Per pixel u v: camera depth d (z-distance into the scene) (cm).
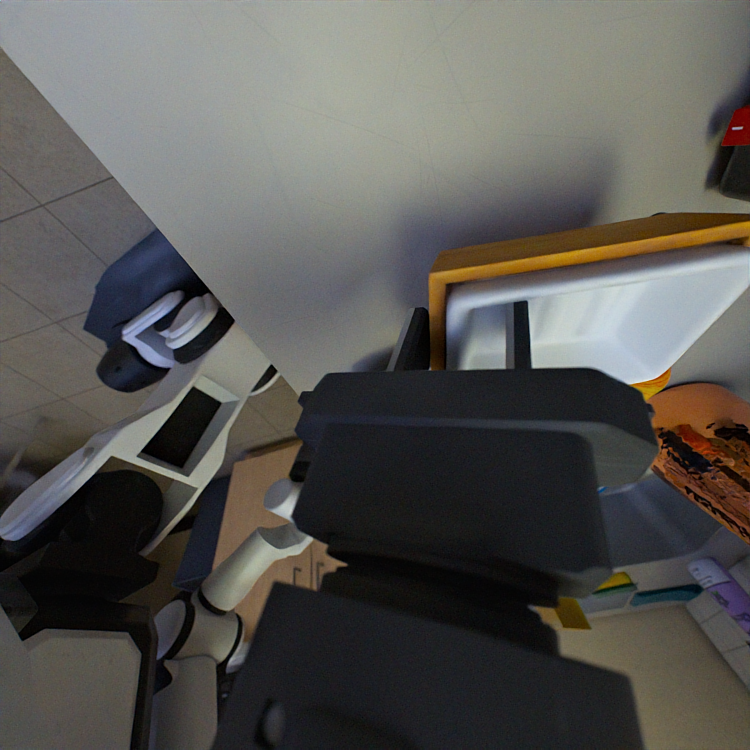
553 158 18.7
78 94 15.1
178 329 58.4
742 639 99.3
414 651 6.2
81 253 104.2
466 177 18.9
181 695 48.3
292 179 18.0
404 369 14.6
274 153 17.2
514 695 5.9
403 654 6.2
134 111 15.6
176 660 52.3
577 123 17.7
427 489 9.9
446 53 15.4
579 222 21.3
